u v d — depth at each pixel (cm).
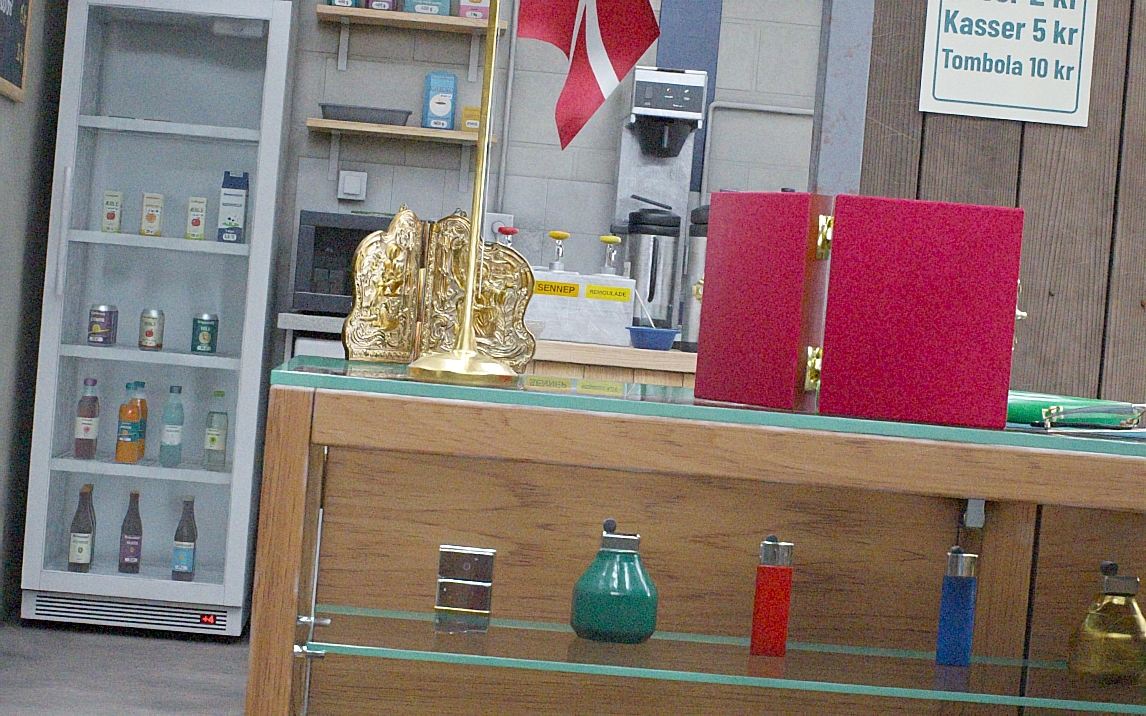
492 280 206.1
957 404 168.9
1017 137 357.1
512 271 205.9
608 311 650.1
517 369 205.9
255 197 787.4
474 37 849.5
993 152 357.0
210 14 785.0
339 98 848.5
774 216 174.2
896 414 169.5
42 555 786.6
